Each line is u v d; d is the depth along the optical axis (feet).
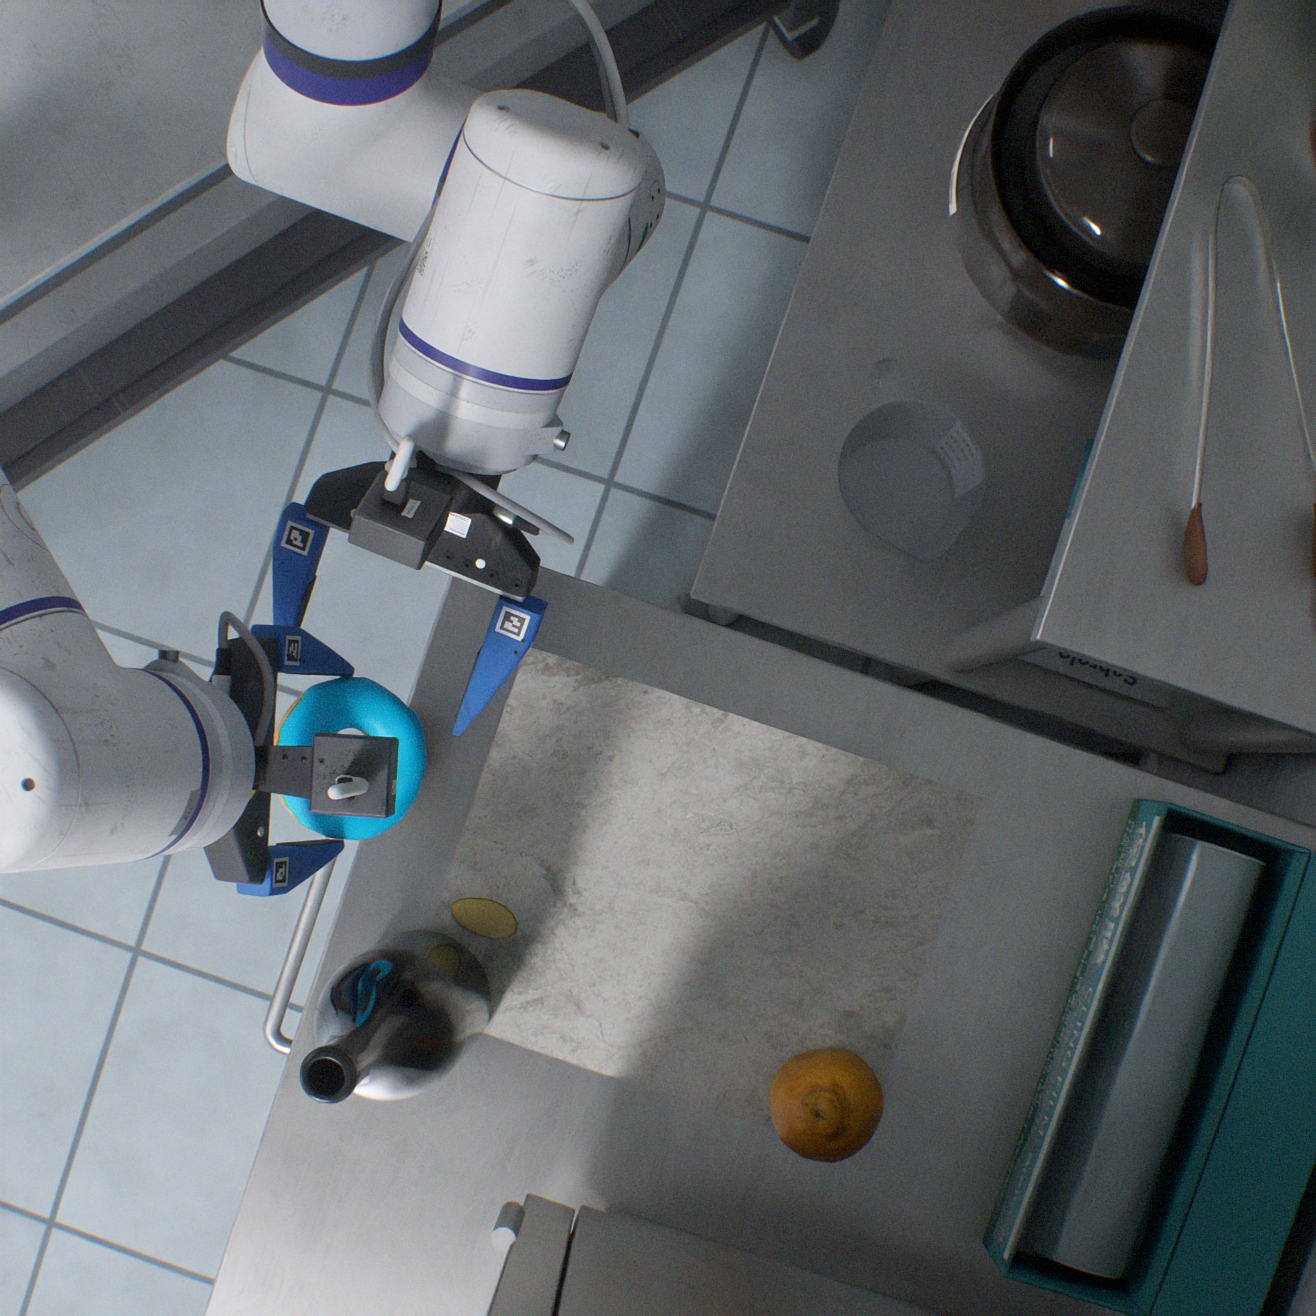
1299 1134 4.129
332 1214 4.672
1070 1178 4.445
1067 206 5.088
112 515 7.524
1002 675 6.092
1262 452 4.220
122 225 5.322
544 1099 4.681
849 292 6.131
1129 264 5.127
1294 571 4.212
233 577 7.516
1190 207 4.238
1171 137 4.958
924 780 4.697
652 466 7.529
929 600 6.099
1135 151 4.976
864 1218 4.671
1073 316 5.447
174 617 7.511
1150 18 5.227
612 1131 4.678
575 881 4.689
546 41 6.611
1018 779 4.705
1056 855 4.699
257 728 3.988
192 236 6.497
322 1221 4.671
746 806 4.695
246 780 3.895
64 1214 7.436
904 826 4.693
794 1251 4.669
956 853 4.691
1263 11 4.253
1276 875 4.548
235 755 3.859
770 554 6.104
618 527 7.522
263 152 4.324
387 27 3.962
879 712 4.710
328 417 7.536
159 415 7.537
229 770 3.830
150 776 3.596
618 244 4.036
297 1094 4.681
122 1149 7.445
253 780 3.917
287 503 7.525
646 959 4.683
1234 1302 4.129
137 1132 7.447
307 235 6.831
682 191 7.564
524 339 3.986
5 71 5.319
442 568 4.319
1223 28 4.299
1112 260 5.132
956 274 6.133
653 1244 4.178
